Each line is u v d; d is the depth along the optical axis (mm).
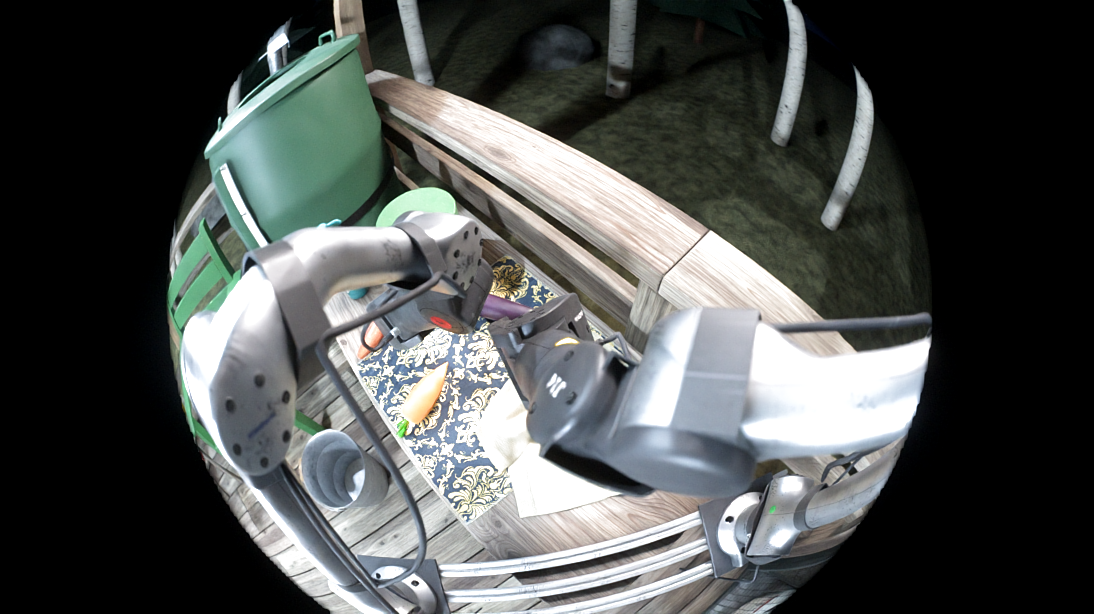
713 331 135
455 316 343
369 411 1344
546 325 331
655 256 499
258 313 117
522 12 5609
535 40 3107
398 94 888
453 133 710
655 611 860
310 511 144
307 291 145
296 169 636
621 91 2767
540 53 3138
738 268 485
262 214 651
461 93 3000
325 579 852
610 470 186
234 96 1939
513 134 692
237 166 520
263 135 515
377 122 853
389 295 358
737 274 479
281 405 127
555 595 378
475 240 312
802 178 2240
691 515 422
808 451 101
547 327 331
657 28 4820
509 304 605
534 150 654
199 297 863
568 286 1691
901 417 65
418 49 2824
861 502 141
